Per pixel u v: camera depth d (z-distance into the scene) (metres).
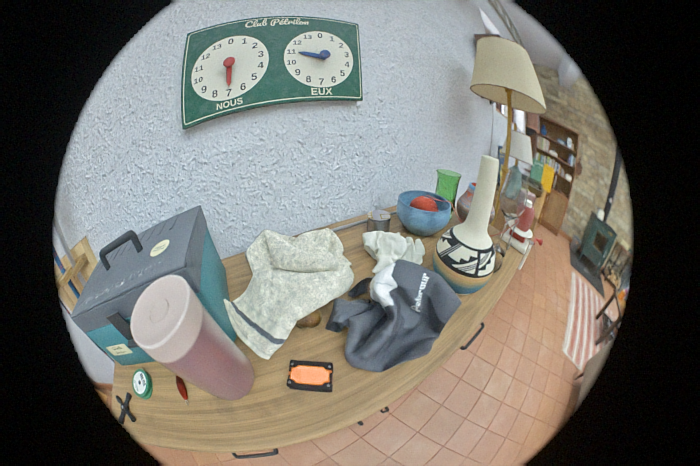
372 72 0.402
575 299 0.760
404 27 0.325
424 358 0.233
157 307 0.111
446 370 0.812
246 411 0.158
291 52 0.272
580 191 1.147
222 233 0.435
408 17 0.296
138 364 0.139
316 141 0.448
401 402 0.701
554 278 1.124
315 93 0.358
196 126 0.281
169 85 0.178
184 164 0.307
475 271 0.274
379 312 0.274
